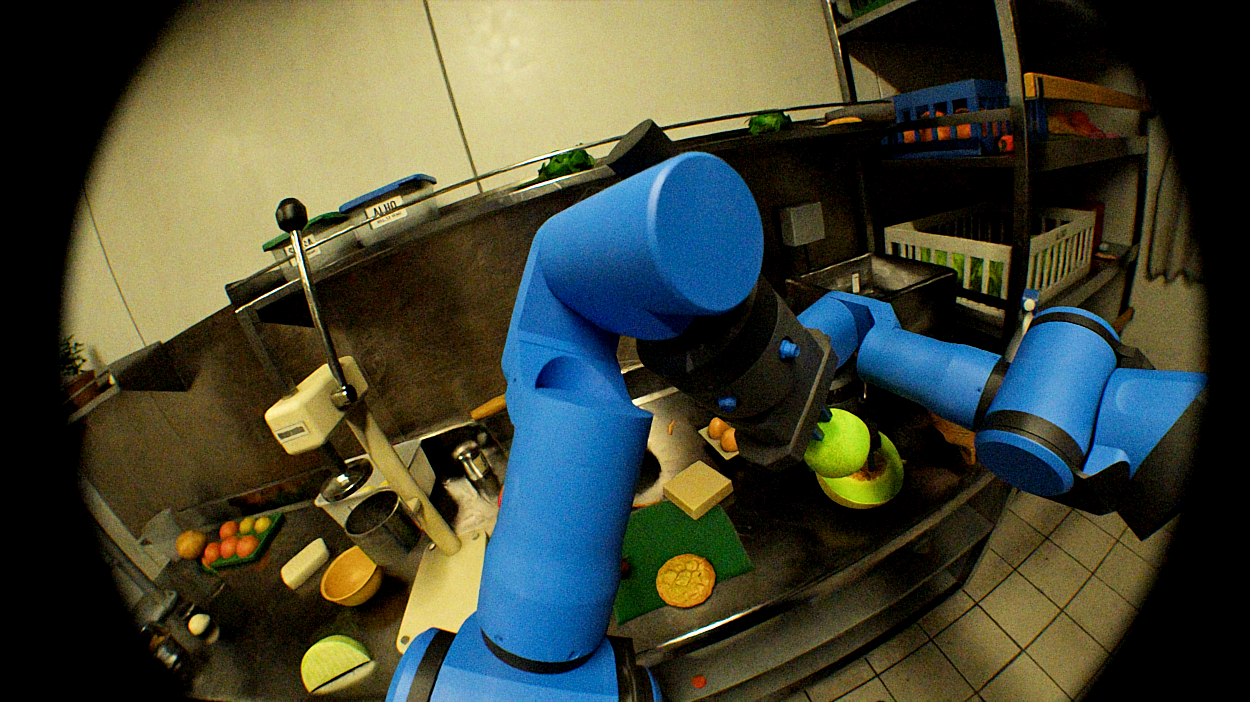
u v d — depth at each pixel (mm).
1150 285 747
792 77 807
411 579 586
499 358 895
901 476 489
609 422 153
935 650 781
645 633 434
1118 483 127
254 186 610
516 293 852
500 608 144
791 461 262
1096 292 984
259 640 448
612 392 209
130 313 580
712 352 185
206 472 778
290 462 844
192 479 769
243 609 518
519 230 805
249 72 515
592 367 211
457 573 571
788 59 788
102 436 623
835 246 1000
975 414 242
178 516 768
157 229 550
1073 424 153
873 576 709
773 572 470
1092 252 842
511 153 744
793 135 624
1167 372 116
